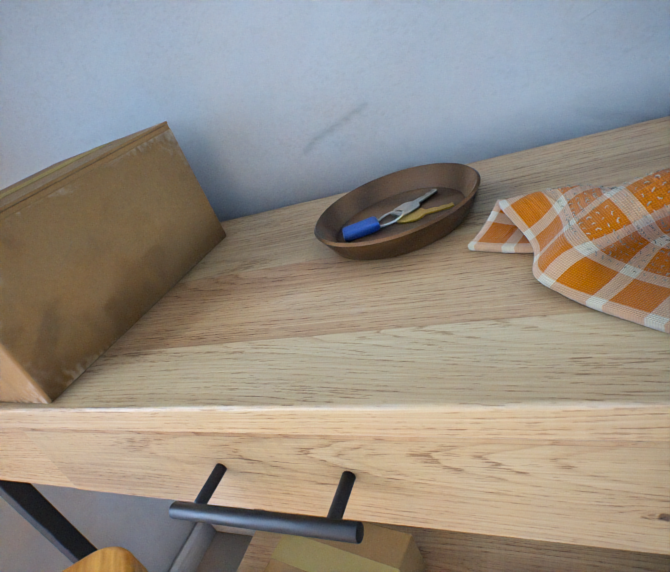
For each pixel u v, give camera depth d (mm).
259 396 294
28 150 708
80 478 482
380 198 480
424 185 465
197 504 344
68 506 932
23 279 375
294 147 567
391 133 520
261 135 572
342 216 466
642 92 427
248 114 562
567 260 262
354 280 374
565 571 713
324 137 548
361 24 469
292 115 545
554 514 278
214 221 567
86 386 388
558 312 260
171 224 510
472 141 498
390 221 428
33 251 384
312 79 515
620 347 225
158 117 604
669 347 215
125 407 340
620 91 432
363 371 278
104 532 990
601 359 223
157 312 463
